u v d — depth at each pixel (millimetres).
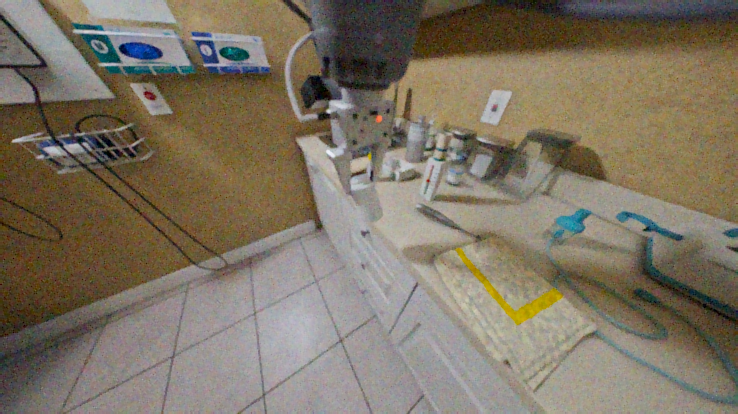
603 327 248
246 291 1114
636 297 285
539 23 443
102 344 847
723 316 258
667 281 294
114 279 892
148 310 991
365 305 1071
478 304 263
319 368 822
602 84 394
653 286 301
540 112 508
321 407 716
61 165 530
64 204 642
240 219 1123
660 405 183
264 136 926
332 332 949
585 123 439
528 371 203
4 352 774
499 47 533
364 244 646
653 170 374
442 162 424
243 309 1025
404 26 124
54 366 767
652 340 234
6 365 757
